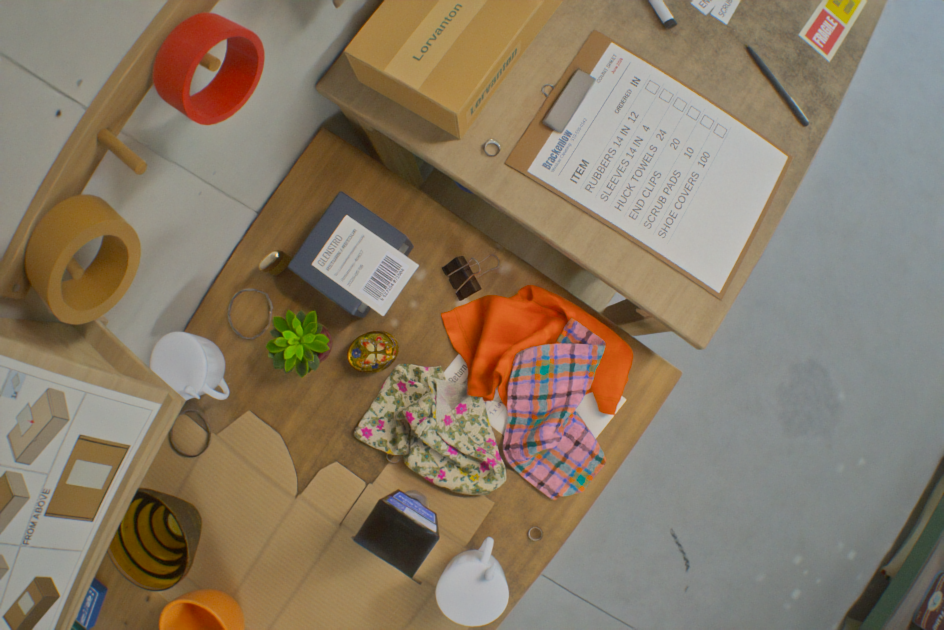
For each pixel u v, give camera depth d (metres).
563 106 0.771
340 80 0.785
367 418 0.853
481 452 0.826
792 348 1.643
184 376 0.755
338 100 0.784
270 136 0.779
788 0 0.794
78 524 0.539
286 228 0.875
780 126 0.782
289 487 0.851
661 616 1.600
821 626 1.593
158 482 0.850
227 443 0.854
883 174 1.673
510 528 0.851
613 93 0.780
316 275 0.795
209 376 0.773
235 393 0.861
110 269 0.512
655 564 1.610
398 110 0.782
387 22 0.695
